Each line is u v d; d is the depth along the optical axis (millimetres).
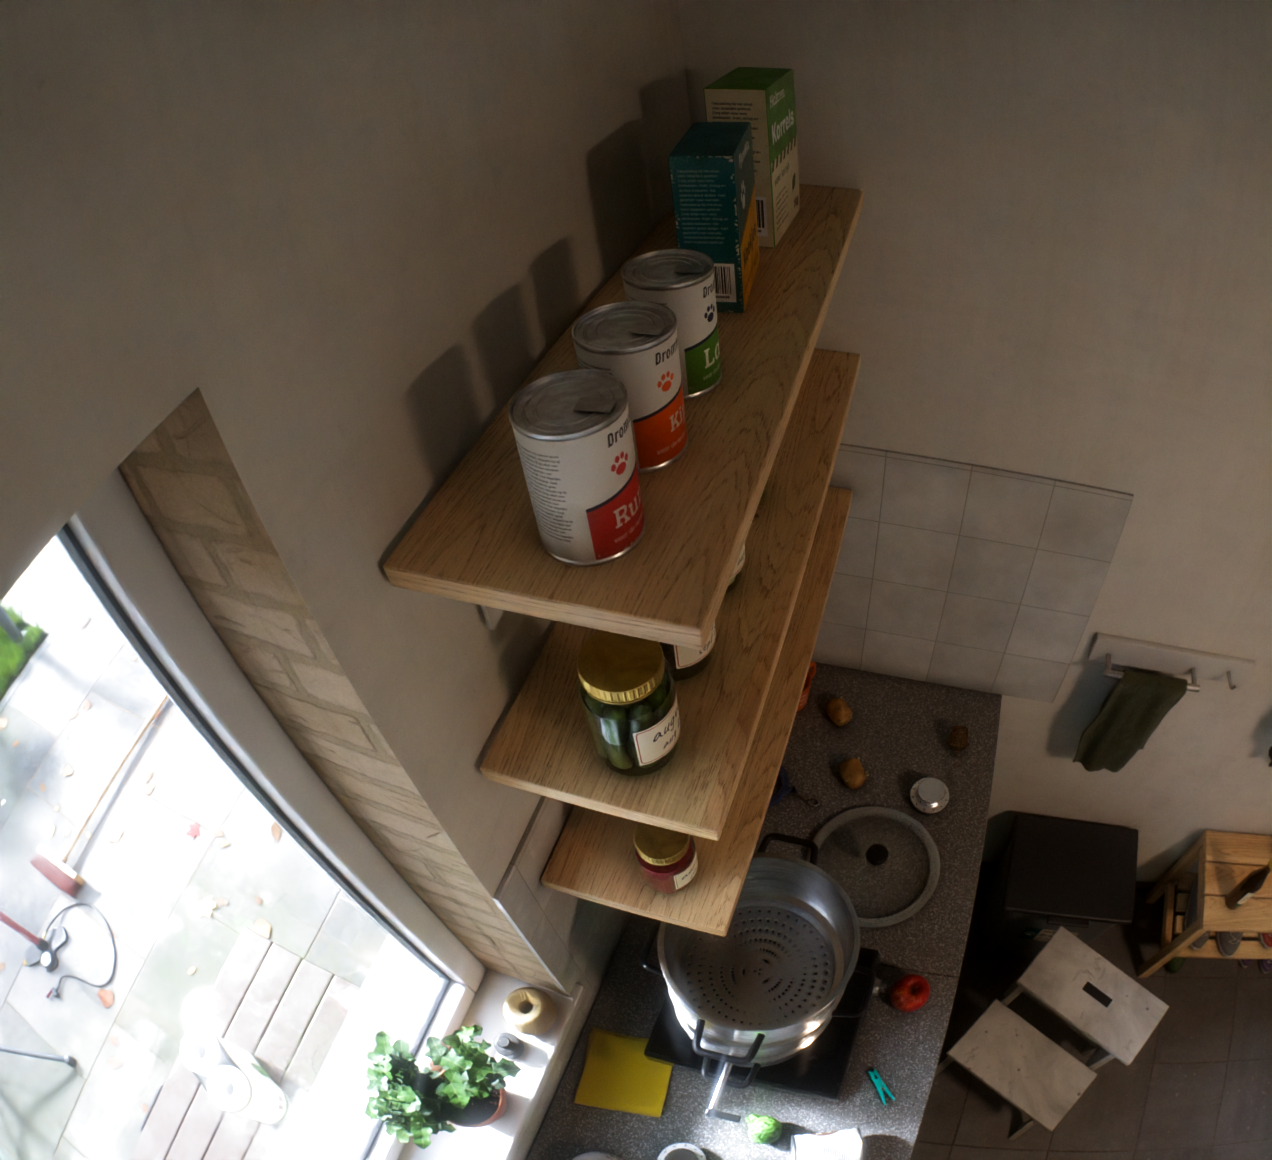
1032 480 1281
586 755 782
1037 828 1902
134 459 476
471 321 653
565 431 492
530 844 940
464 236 614
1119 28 718
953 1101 1763
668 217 999
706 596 531
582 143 767
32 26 210
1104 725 1532
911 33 850
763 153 817
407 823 777
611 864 987
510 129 636
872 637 1690
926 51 861
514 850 915
